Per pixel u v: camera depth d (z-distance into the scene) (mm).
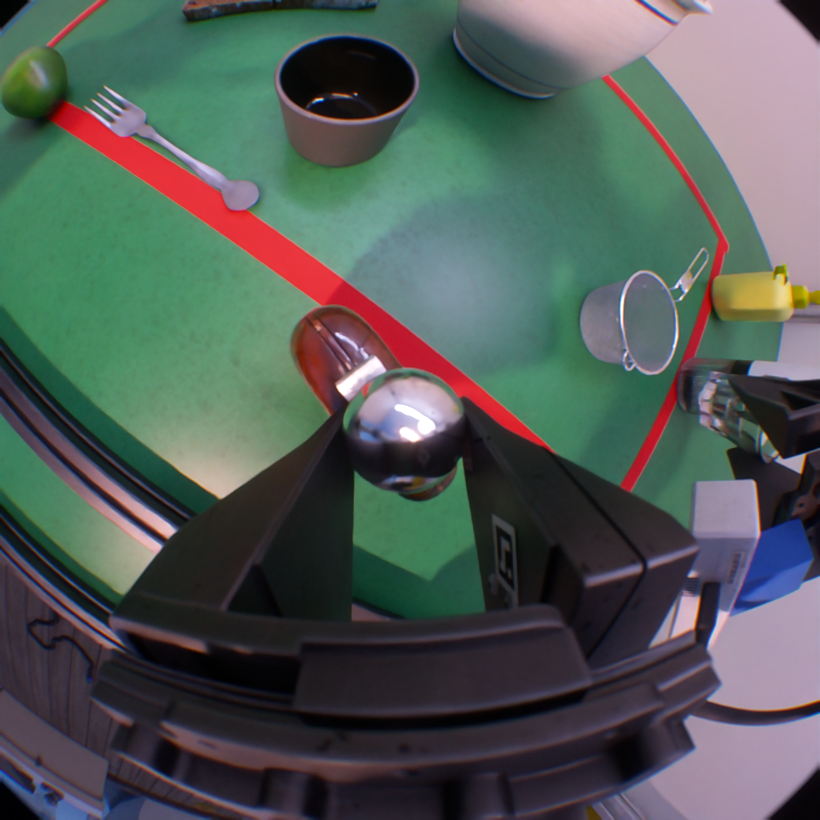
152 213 172
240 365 205
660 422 311
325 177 199
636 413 298
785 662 167
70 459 153
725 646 274
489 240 235
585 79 172
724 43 126
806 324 361
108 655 882
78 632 834
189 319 192
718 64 169
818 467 61
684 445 333
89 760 734
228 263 193
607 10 87
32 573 145
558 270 253
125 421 187
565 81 180
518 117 225
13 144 103
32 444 142
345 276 214
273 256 200
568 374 268
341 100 184
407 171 212
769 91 133
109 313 174
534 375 259
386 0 174
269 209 194
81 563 184
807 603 189
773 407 88
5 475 155
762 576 67
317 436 86
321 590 66
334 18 170
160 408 194
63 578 169
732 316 296
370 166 205
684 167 288
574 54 140
